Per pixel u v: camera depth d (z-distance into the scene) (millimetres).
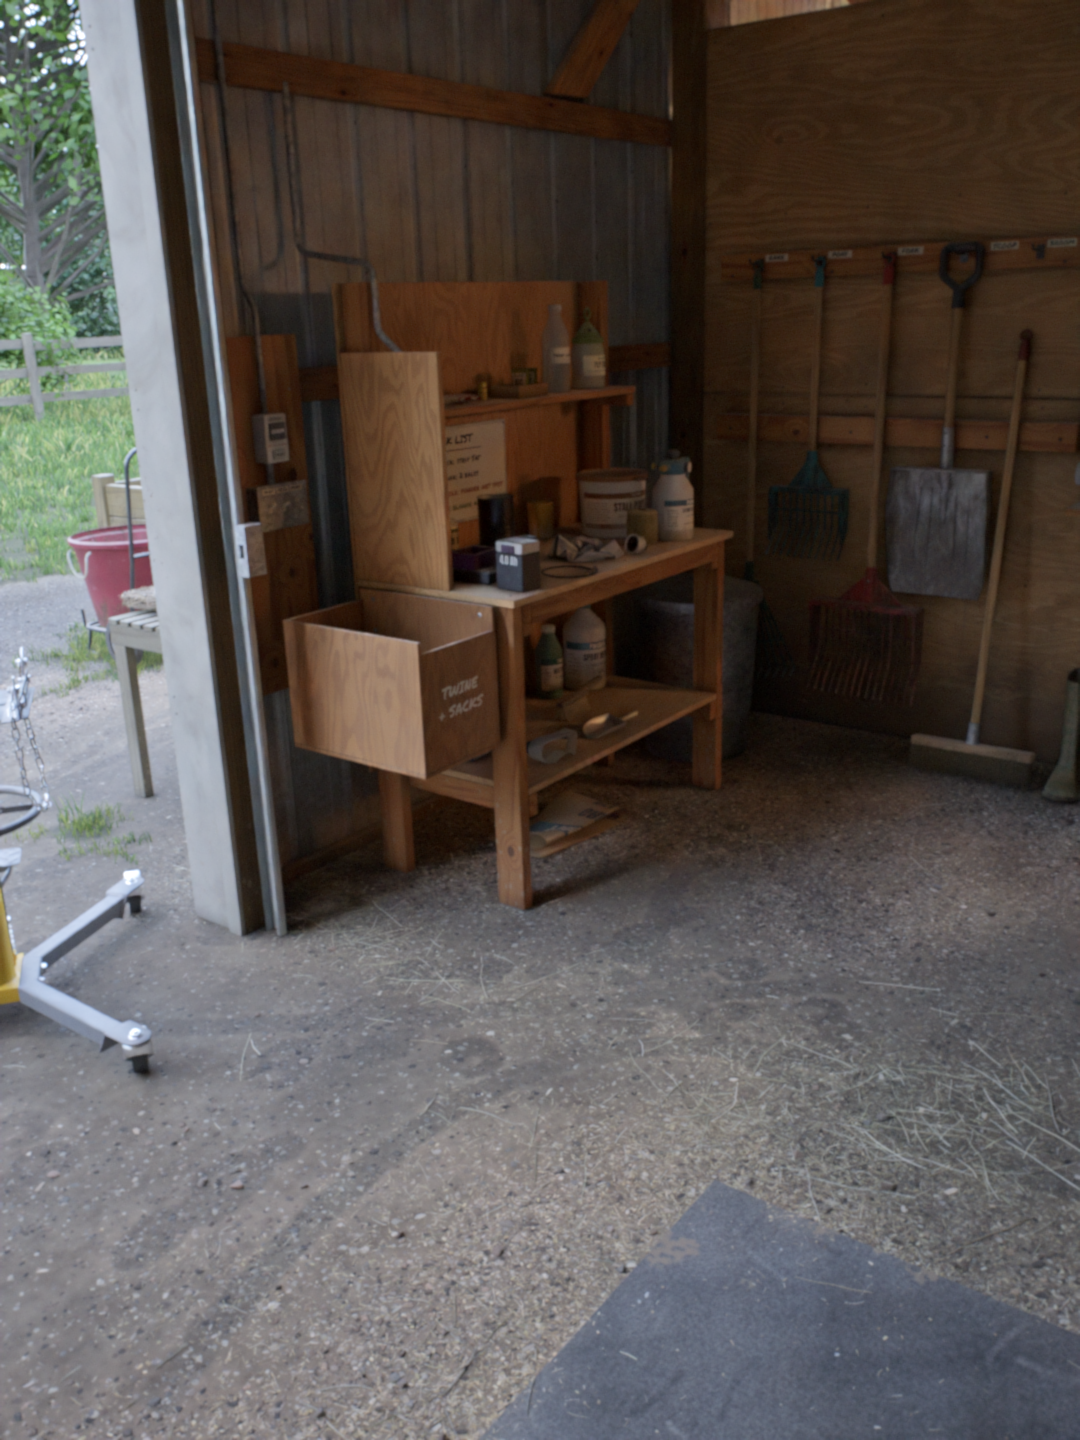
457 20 3663
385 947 3231
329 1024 2889
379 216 3531
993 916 3293
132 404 3008
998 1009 2864
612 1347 1967
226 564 3027
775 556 4733
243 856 3264
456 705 3088
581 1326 2015
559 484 4083
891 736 4650
